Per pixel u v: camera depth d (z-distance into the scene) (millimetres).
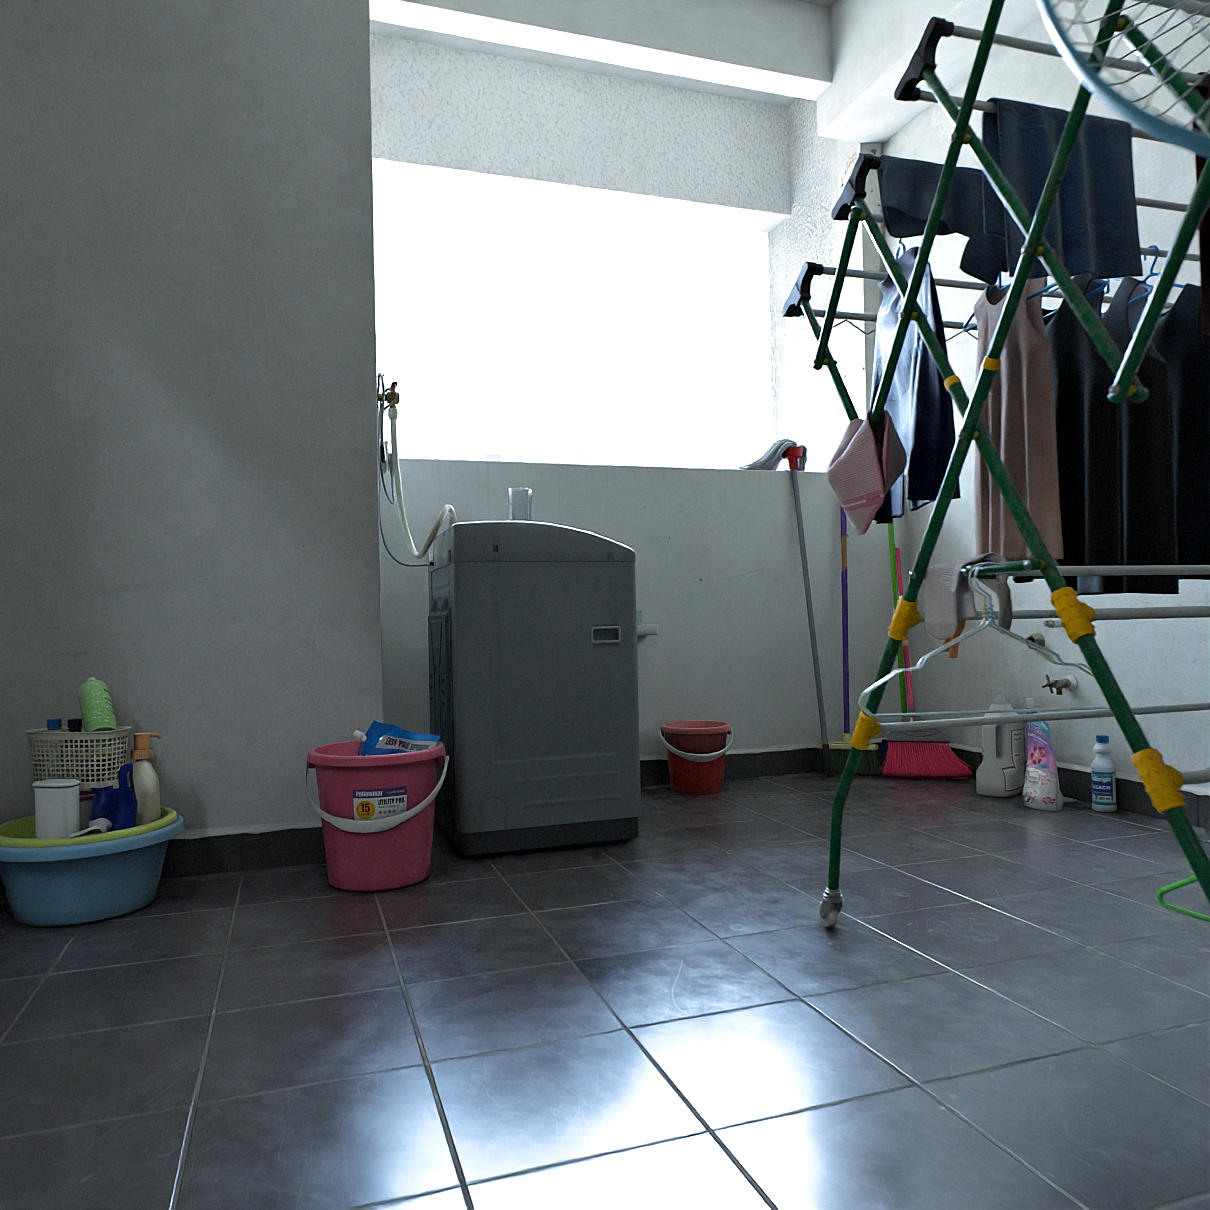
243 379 2397
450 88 3944
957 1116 1143
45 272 2256
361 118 2507
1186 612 1315
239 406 2392
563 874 2264
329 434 2463
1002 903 1965
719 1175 1033
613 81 4185
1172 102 2647
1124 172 1723
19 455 2230
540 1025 1426
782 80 3717
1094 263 1714
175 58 2360
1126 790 2822
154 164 2339
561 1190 1013
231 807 2367
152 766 2310
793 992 1530
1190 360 1929
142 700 2306
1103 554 1805
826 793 3205
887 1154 1066
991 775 3073
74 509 2266
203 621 2355
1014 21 3131
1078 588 2027
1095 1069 1251
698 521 3512
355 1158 1082
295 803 2417
